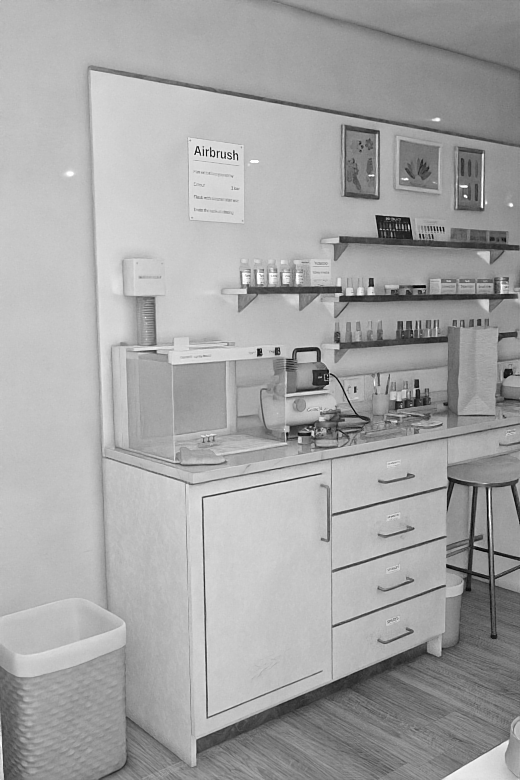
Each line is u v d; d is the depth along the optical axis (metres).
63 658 2.233
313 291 3.009
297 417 2.905
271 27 3.007
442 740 2.540
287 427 2.873
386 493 2.832
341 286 3.098
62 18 2.499
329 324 3.283
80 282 2.606
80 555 2.684
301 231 3.150
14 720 2.233
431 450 2.969
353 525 2.740
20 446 2.523
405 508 2.903
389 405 3.397
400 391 3.512
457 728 2.609
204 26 2.824
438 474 3.006
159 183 2.735
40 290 2.524
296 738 2.562
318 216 3.199
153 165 2.715
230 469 2.357
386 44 3.392
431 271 3.655
